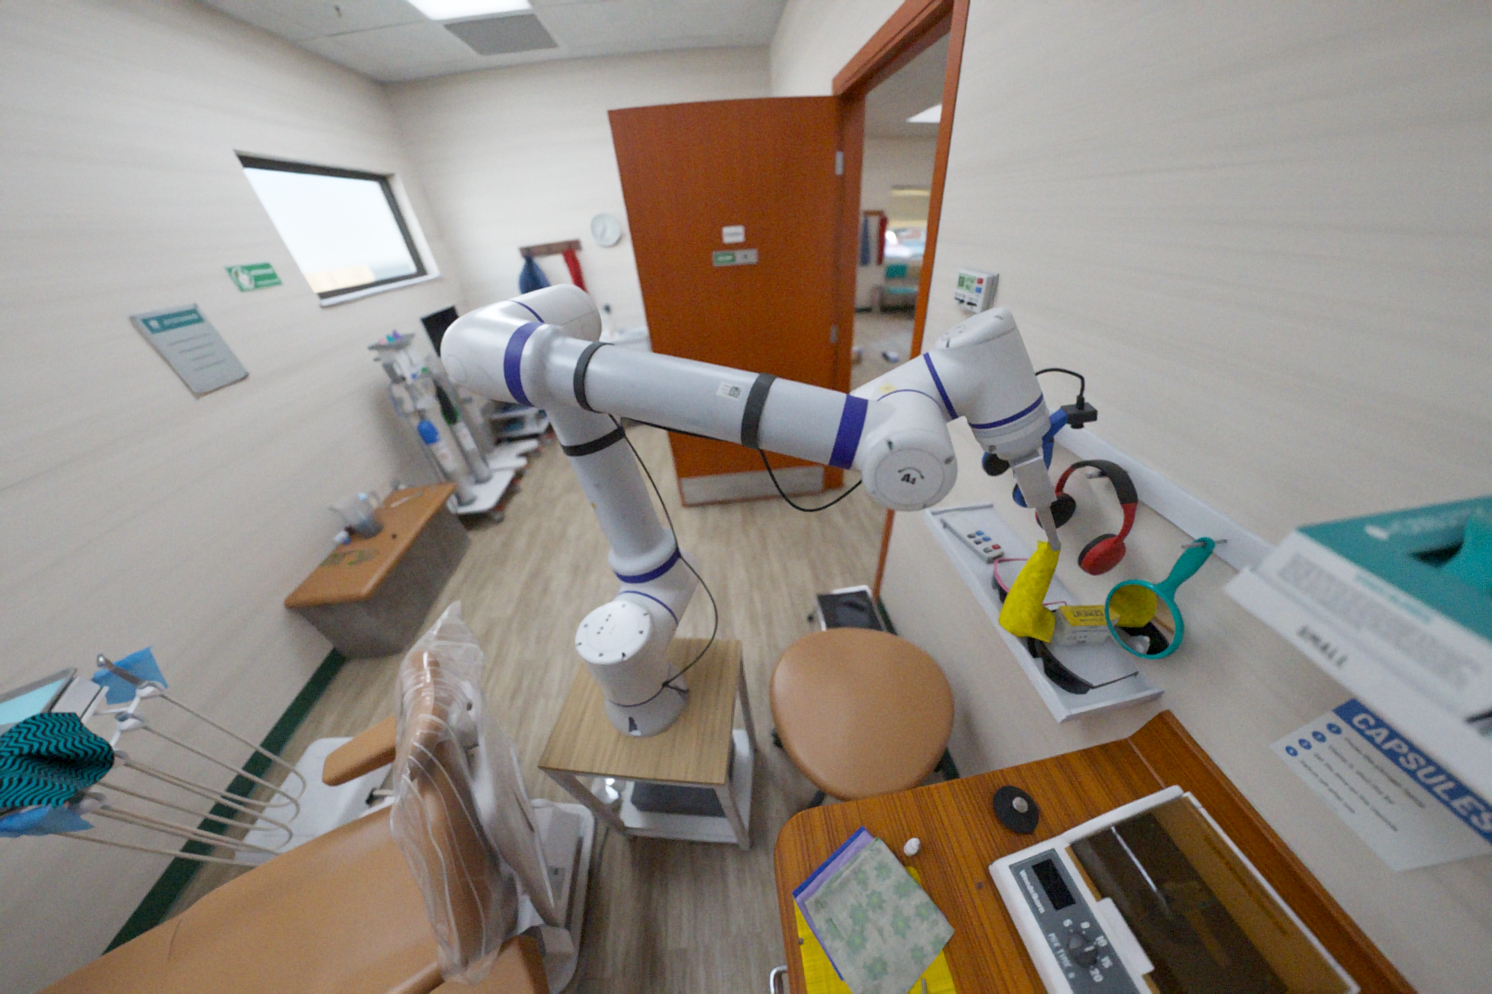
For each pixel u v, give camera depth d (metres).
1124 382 0.603
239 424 1.535
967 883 0.510
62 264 1.035
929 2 0.877
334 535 1.947
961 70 0.829
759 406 0.441
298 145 1.829
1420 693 0.197
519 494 3.095
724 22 2.221
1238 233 0.420
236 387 1.530
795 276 1.982
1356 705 0.367
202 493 1.383
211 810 1.267
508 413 3.504
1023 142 0.708
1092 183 0.591
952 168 0.935
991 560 0.853
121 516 1.146
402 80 2.411
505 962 0.631
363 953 0.726
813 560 2.342
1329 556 0.237
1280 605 0.262
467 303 3.348
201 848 1.217
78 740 0.673
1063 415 0.498
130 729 0.776
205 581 1.364
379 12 1.681
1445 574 0.209
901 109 4.384
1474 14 0.243
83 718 0.732
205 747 1.287
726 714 0.929
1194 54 0.421
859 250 6.874
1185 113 0.445
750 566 2.334
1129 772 0.597
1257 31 0.363
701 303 2.025
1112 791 0.579
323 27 1.708
